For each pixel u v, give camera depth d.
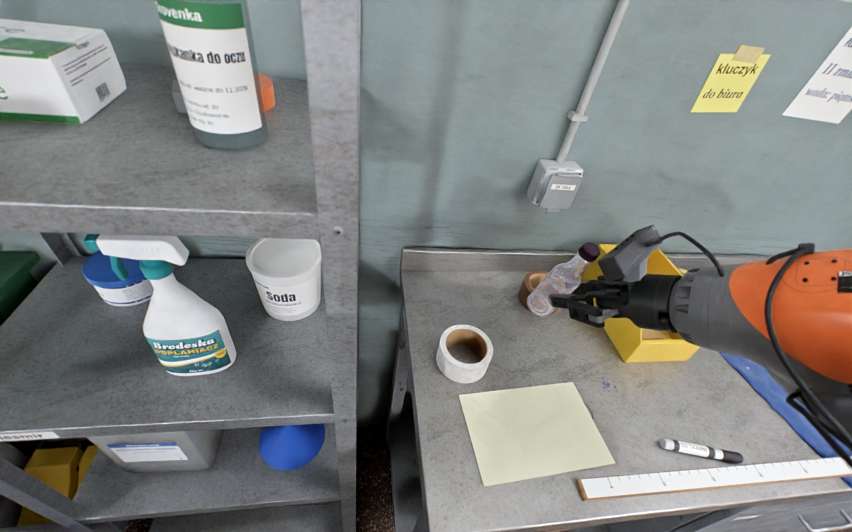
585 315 0.520
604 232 0.914
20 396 0.550
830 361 0.340
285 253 0.670
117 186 0.327
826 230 1.006
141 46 0.548
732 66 0.671
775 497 0.603
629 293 0.522
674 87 0.686
